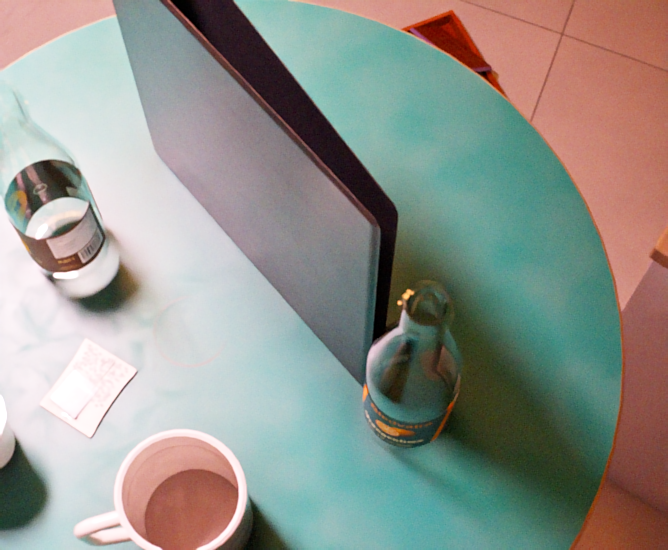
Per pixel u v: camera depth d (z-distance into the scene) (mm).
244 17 657
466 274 912
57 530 840
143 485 812
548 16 2296
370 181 623
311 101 635
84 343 890
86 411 869
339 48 987
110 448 863
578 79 2242
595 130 2201
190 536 832
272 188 725
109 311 902
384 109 965
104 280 912
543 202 934
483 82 975
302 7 1003
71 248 856
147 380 882
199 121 767
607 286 907
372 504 847
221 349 891
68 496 849
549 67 2253
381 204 629
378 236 621
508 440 863
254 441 864
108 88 975
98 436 866
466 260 916
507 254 918
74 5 2313
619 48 2269
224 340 893
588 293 905
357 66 981
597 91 2233
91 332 896
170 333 895
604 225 2129
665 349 1436
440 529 840
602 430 865
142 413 873
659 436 1671
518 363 885
